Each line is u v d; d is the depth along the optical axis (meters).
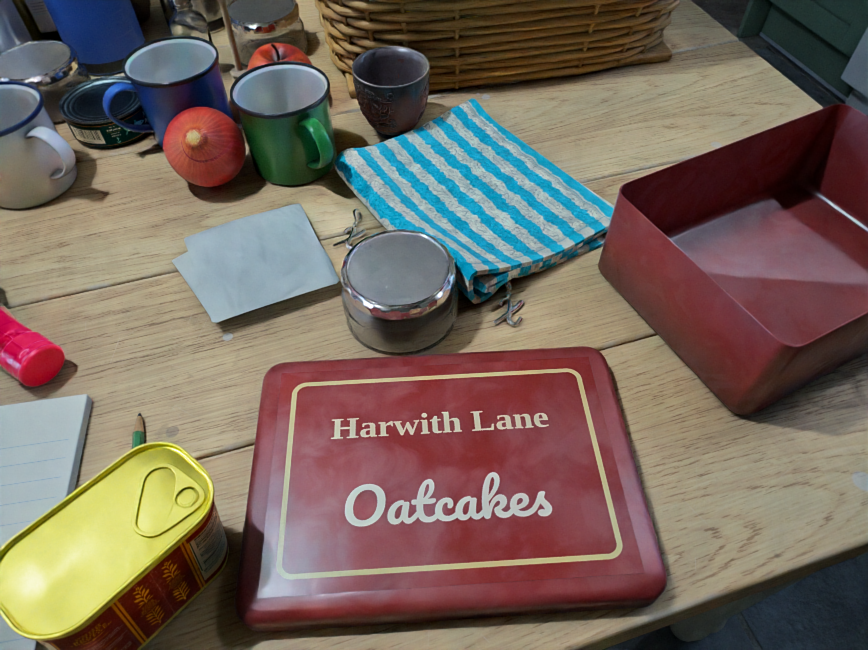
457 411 0.420
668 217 0.531
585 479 0.389
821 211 0.569
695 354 0.450
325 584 0.352
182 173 0.562
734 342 0.410
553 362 0.444
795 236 0.549
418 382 0.435
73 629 0.276
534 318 0.497
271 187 0.600
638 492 0.384
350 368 0.443
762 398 0.419
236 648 0.352
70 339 0.489
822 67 2.085
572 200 0.560
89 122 0.613
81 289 0.522
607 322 0.494
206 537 0.333
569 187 0.571
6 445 0.422
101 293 0.518
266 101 0.608
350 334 0.489
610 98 0.688
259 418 0.420
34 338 0.448
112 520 0.311
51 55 0.656
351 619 0.346
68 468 0.412
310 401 0.426
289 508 0.379
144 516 0.314
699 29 0.780
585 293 0.513
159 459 0.334
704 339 0.435
